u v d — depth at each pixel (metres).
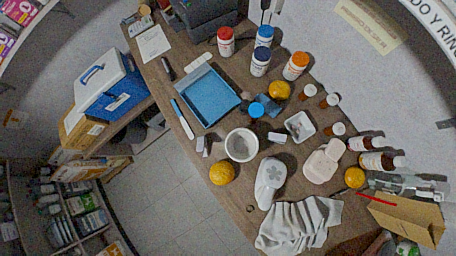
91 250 0.789
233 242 1.064
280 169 0.320
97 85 0.494
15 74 0.284
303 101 0.408
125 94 0.615
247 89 0.425
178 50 0.475
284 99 0.412
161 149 1.291
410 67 0.160
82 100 0.482
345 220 0.316
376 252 0.249
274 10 0.337
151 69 0.462
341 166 0.356
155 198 1.180
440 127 0.139
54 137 0.702
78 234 0.729
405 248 0.230
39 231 0.482
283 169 0.321
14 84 0.300
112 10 0.478
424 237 0.134
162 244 1.068
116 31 0.578
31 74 0.358
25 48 0.270
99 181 1.212
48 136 0.651
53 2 0.196
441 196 0.115
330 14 0.246
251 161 0.374
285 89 0.381
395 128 0.251
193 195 1.180
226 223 1.110
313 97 0.410
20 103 0.371
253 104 0.312
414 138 0.209
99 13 0.445
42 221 0.551
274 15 0.390
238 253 1.036
